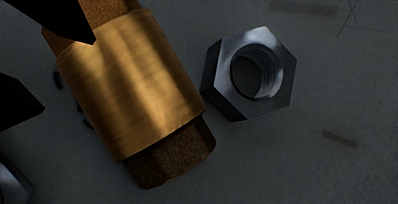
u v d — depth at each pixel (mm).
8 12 131
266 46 138
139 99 107
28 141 131
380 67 172
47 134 133
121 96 107
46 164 133
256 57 148
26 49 132
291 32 160
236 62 153
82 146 136
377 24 172
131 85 106
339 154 165
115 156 116
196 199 147
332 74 165
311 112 161
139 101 107
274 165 156
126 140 110
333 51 165
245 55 150
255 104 137
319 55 163
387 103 172
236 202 151
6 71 130
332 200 163
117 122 109
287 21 160
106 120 110
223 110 146
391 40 174
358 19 169
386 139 172
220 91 133
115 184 139
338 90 165
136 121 108
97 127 115
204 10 150
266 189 155
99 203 137
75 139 136
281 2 159
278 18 159
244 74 154
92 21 107
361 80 169
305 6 162
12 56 131
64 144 135
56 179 134
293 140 159
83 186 136
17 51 131
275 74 142
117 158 116
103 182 138
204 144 116
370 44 171
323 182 162
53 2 57
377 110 171
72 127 135
